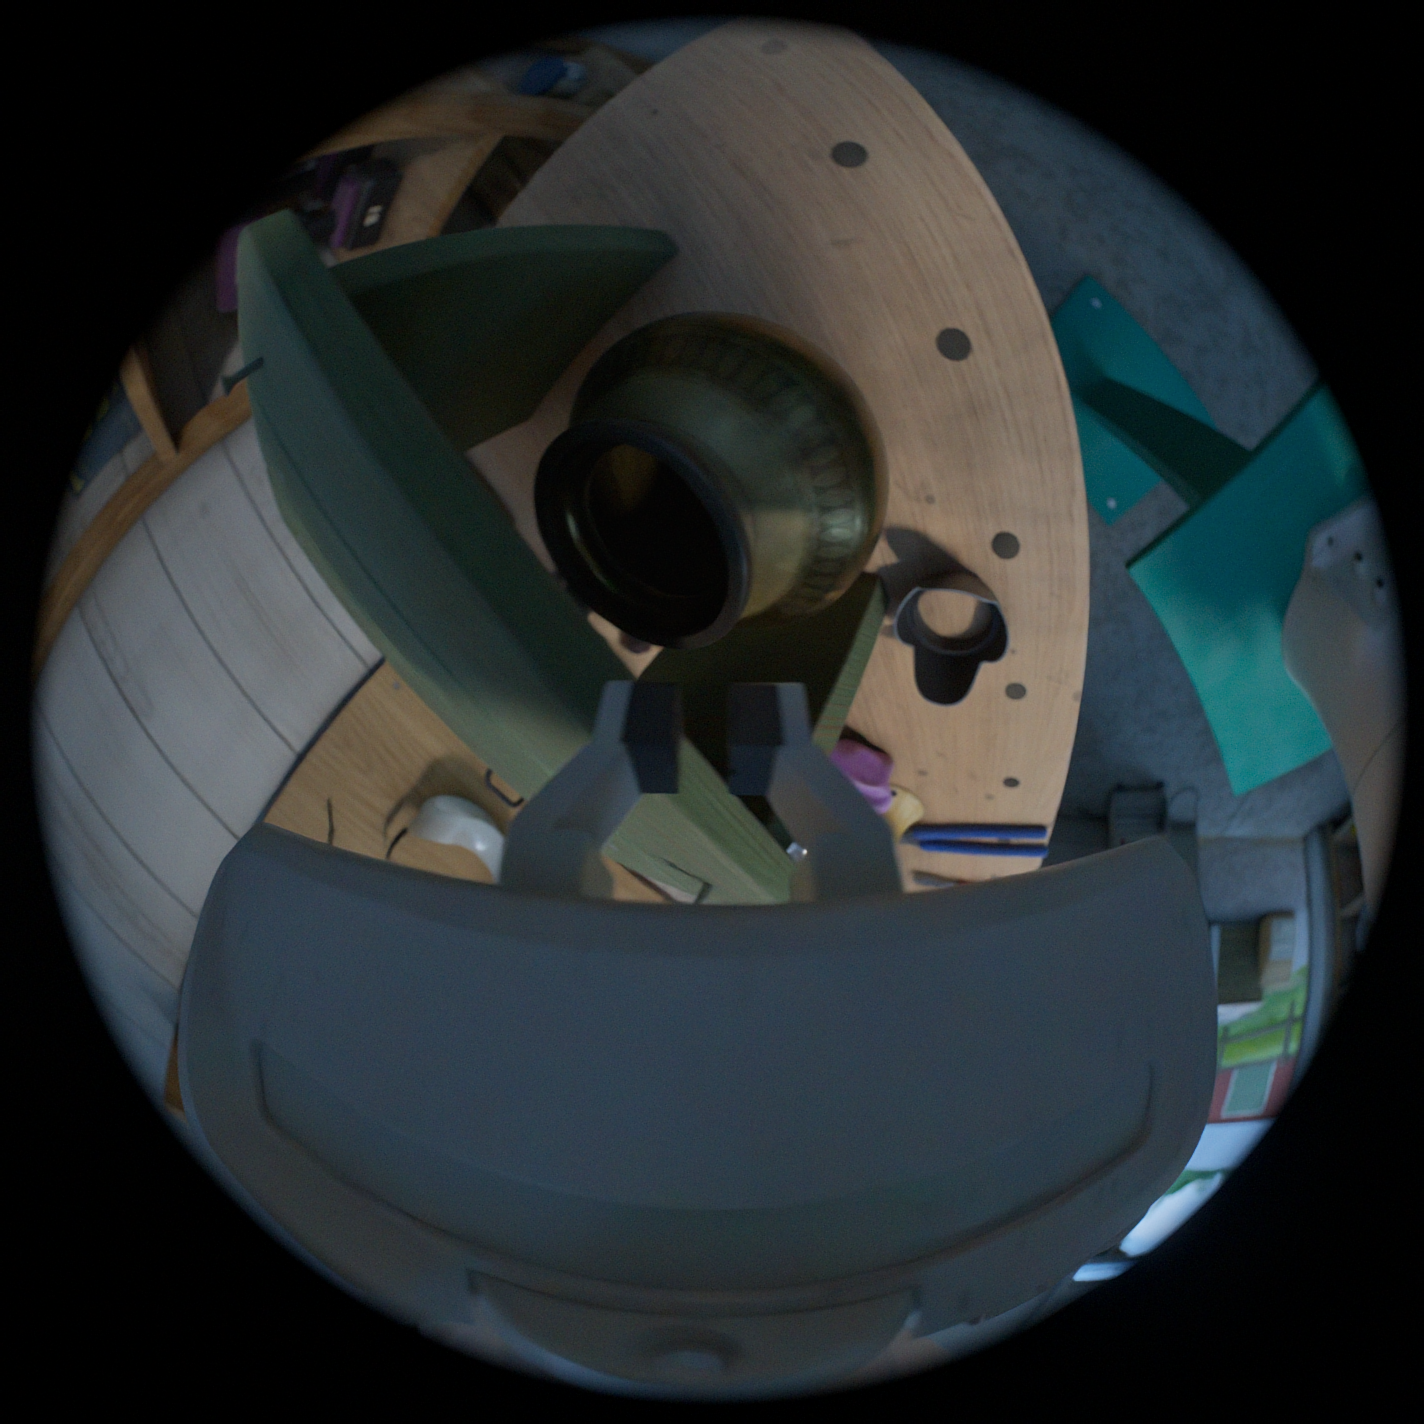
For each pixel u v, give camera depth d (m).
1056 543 0.177
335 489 0.076
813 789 0.066
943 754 0.358
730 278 0.150
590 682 0.098
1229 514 0.101
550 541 0.164
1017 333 0.108
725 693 0.262
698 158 0.085
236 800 0.244
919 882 0.555
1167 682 0.804
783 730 0.076
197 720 0.204
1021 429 0.145
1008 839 0.394
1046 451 0.145
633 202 0.116
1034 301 0.090
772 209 0.106
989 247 0.079
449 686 0.155
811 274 0.133
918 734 0.357
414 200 0.112
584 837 0.059
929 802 0.423
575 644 0.095
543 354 0.188
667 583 0.251
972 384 0.143
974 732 0.318
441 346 0.111
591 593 0.184
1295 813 0.496
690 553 0.260
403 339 0.087
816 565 0.157
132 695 0.121
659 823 0.131
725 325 0.106
